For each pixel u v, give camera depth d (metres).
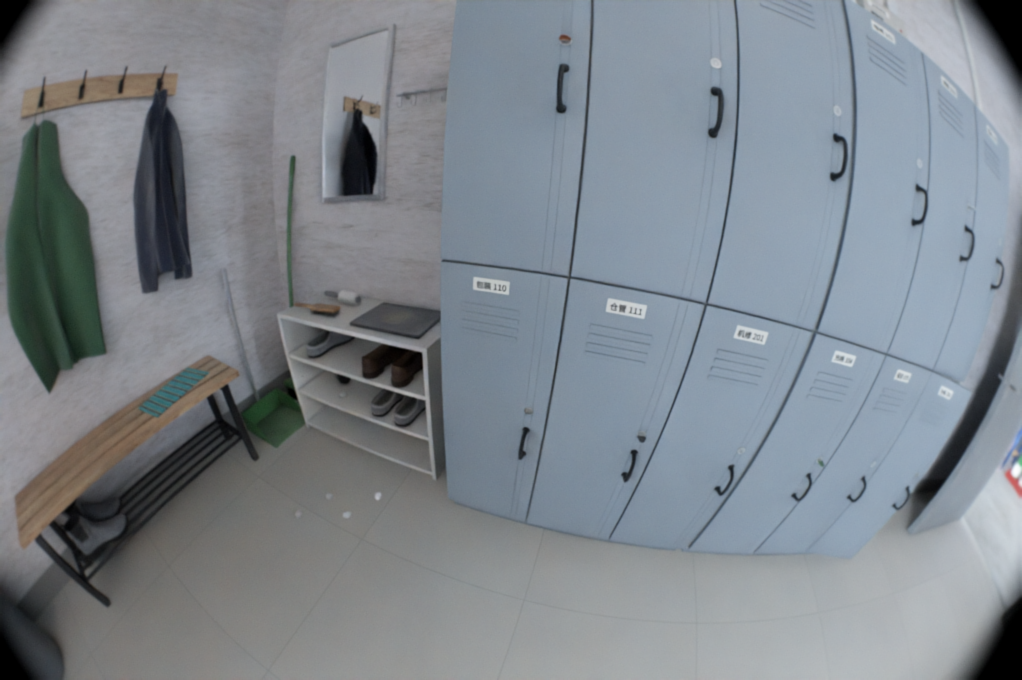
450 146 0.624
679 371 0.678
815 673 0.346
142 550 0.577
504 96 0.549
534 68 0.508
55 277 0.355
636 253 0.610
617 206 0.584
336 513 1.051
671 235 0.573
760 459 0.694
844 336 0.502
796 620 0.571
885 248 0.385
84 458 0.433
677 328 0.643
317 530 0.964
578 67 0.485
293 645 0.560
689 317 0.625
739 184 0.485
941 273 0.307
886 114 0.256
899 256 0.371
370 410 1.284
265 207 1.301
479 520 1.116
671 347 0.663
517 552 1.000
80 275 0.454
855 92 0.281
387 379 1.167
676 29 0.387
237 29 0.696
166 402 0.797
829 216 0.429
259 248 1.336
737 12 0.317
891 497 0.524
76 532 0.297
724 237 0.538
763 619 0.629
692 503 0.817
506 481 0.983
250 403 1.424
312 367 1.423
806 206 0.445
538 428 0.857
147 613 0.386
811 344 0.548
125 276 0.675
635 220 0.584
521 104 0.549
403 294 1.330
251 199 1.204
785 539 0.772
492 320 0.766
